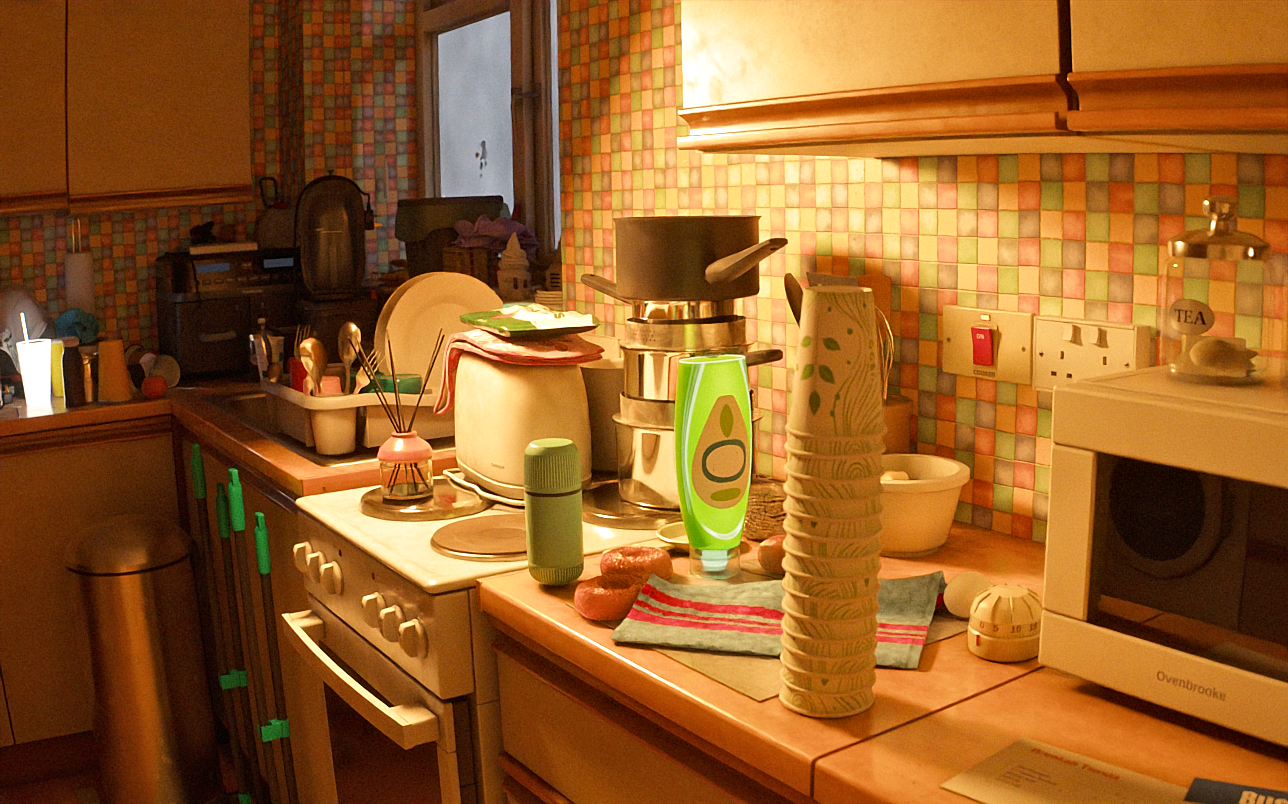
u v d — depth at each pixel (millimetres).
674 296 1523
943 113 1082
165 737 2398
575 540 1284
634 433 1584
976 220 1446
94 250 3049
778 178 1741
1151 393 910
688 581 1309
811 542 931
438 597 1324
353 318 2930
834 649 941
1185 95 869
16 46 2563
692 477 1290
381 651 1510
